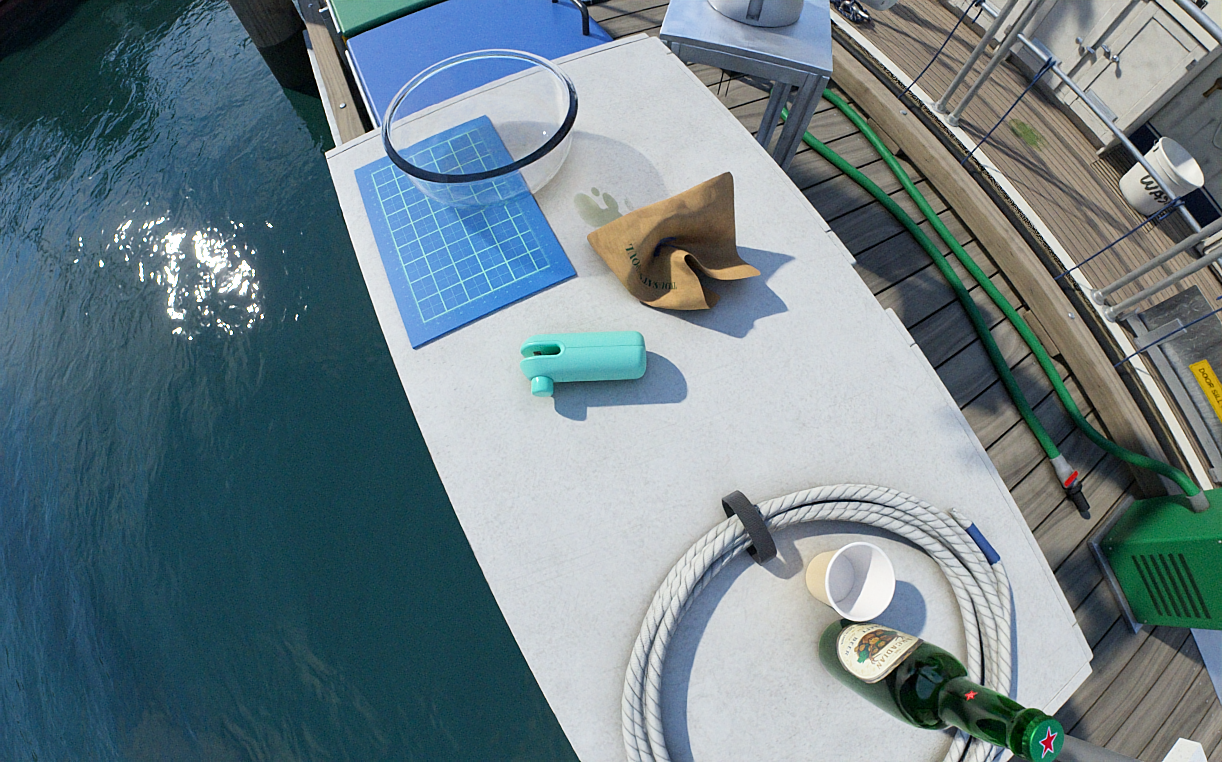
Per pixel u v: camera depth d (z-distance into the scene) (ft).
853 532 1.321
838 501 1.291
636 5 6.008
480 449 1.390
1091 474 3.969
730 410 1.433
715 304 1.506
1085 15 4.562
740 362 1.481
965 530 1.291
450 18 2.620
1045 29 5.177
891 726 1.143
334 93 4.869
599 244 1.474
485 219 1.628
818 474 1.374
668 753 1.136
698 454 1.391
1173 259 4.917
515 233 1.609
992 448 4.057
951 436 1.411
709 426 1.417
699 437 1.407
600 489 1.358
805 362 1.484
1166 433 4.198
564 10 2.632
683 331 1.511
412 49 2.520
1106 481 3.943
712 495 1.355
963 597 1.202
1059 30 5.003
